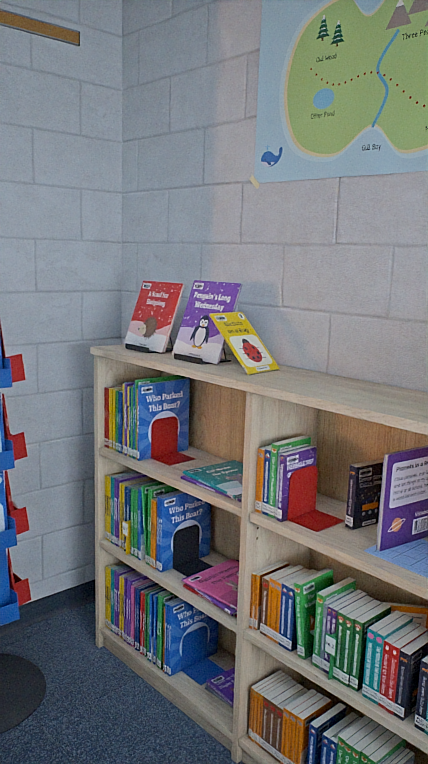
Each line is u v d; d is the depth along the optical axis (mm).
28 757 2001
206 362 2065
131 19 2510
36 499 2645
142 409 2249
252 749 1949
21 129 2355
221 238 2268
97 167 2586
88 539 2852
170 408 2333
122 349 2317
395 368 1806
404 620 1645
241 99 2127
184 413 2382
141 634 2384
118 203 2677
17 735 2091
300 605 1769
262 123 2068
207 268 2338
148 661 2358
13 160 2354
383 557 1587
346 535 1714
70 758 2004
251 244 2169
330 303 1948
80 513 2801
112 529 2450
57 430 2659
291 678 2010
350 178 1849
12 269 2419
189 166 2352
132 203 2631
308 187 1963
